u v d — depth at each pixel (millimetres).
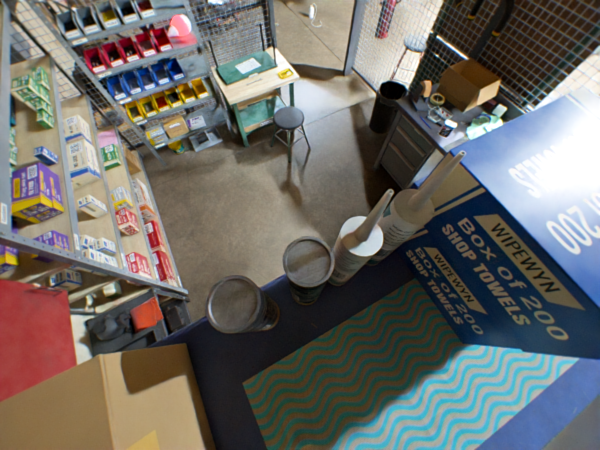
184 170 2747
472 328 379
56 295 1066
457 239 325
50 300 1039
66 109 1970
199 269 2276
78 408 222
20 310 900
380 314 445
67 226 1161
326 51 3655
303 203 2565
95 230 1518
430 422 377
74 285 1340
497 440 367
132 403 252
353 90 3291
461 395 392
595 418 385
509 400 388
